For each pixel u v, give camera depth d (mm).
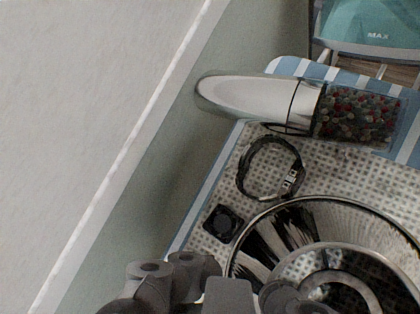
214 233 347
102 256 365
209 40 363
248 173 364
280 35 573
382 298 301
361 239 236
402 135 331
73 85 226
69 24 203
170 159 406
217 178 374
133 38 258
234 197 361
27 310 290
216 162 380
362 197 326
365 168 332
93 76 239
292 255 220
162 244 513
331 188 336
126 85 274
